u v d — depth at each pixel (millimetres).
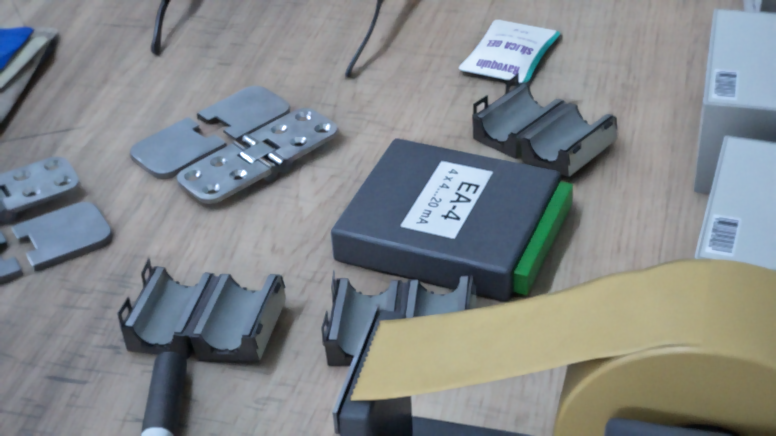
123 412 637
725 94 713
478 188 722
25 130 826
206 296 674
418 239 691
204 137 810
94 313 692
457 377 484
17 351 673
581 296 486
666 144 782
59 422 634
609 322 465
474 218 703
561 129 779
